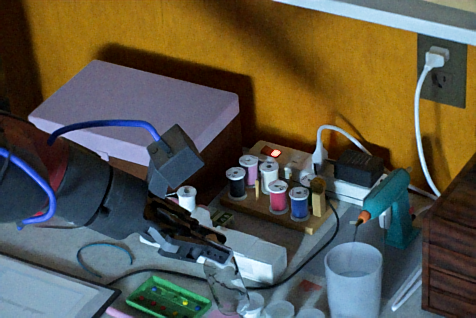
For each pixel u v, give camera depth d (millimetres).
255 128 2072
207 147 1921
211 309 1785
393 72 1881
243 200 1951
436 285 1706
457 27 1518
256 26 1963
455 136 1884
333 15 1881
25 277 1851
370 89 1918
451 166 1916
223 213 1921
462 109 1853
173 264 1866
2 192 1355
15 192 1363
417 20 1539
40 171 1385
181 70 2087
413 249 1852
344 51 1905
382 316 1751
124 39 2114
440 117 1880
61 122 1940
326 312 1765
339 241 1877
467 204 1667
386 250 1854
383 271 1794
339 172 1929
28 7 2187
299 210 1893
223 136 1955
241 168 1945
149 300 1804
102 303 1800
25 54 2251
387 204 1772
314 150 2034
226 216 1915
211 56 2040
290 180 1934
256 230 1913
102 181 1524
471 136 1870
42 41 2213
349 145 1994
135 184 1552
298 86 1983
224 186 1996
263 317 1761
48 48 2215
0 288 1836
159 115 1936
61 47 2197
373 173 1907
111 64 2059
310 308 1773
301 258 1857
